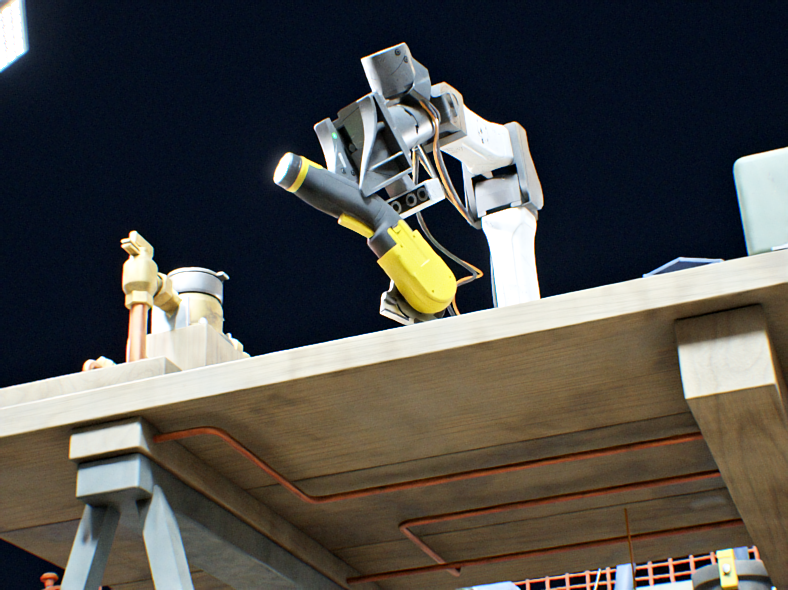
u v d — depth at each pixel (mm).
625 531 2061
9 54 2065
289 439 1688
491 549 2106
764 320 1419
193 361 1884
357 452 1736
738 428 1482
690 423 1704
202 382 1578
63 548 2008
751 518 1749
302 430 1665
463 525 2002
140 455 1593
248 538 1823
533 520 1997
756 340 1410
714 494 1936
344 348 1534
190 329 1907
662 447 1770
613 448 1717
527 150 2021
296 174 1570
